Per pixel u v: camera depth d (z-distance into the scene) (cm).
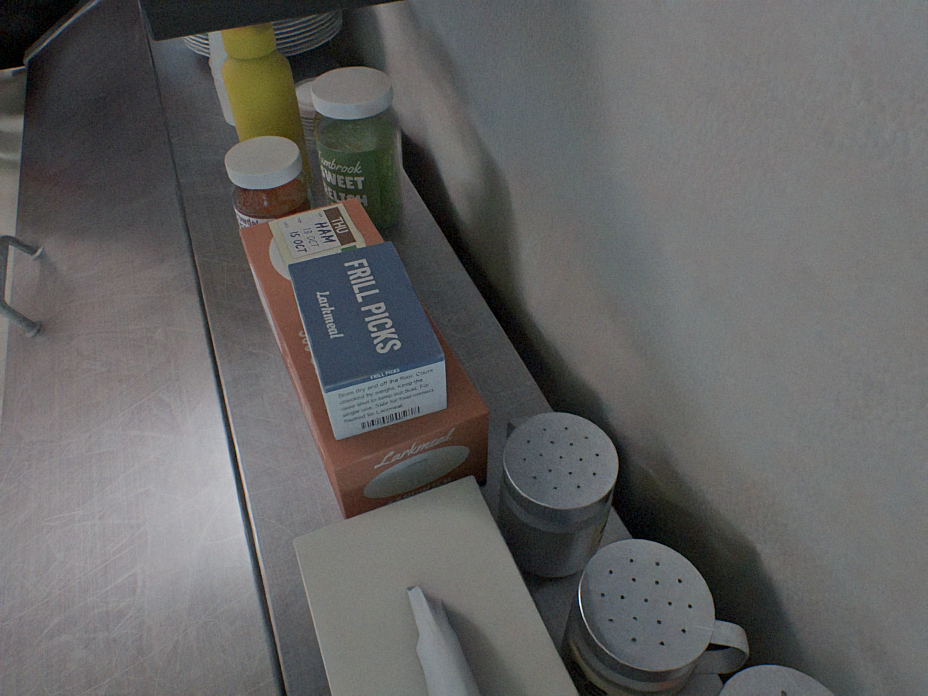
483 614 36.0
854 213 27.9
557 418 41.3
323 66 93.2
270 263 51.9
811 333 32.1
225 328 59.2
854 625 35.0
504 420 52.1
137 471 54.7
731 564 44.5
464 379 43.8
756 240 33.8
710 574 47.4
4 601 55.0
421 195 91.7
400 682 33.8
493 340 57.8
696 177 36.7
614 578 34.5
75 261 77.4
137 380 60.6
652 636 32.5
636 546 35.6
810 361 32.6
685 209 38.4
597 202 47.6
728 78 32.4
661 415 47.6
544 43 48.3
